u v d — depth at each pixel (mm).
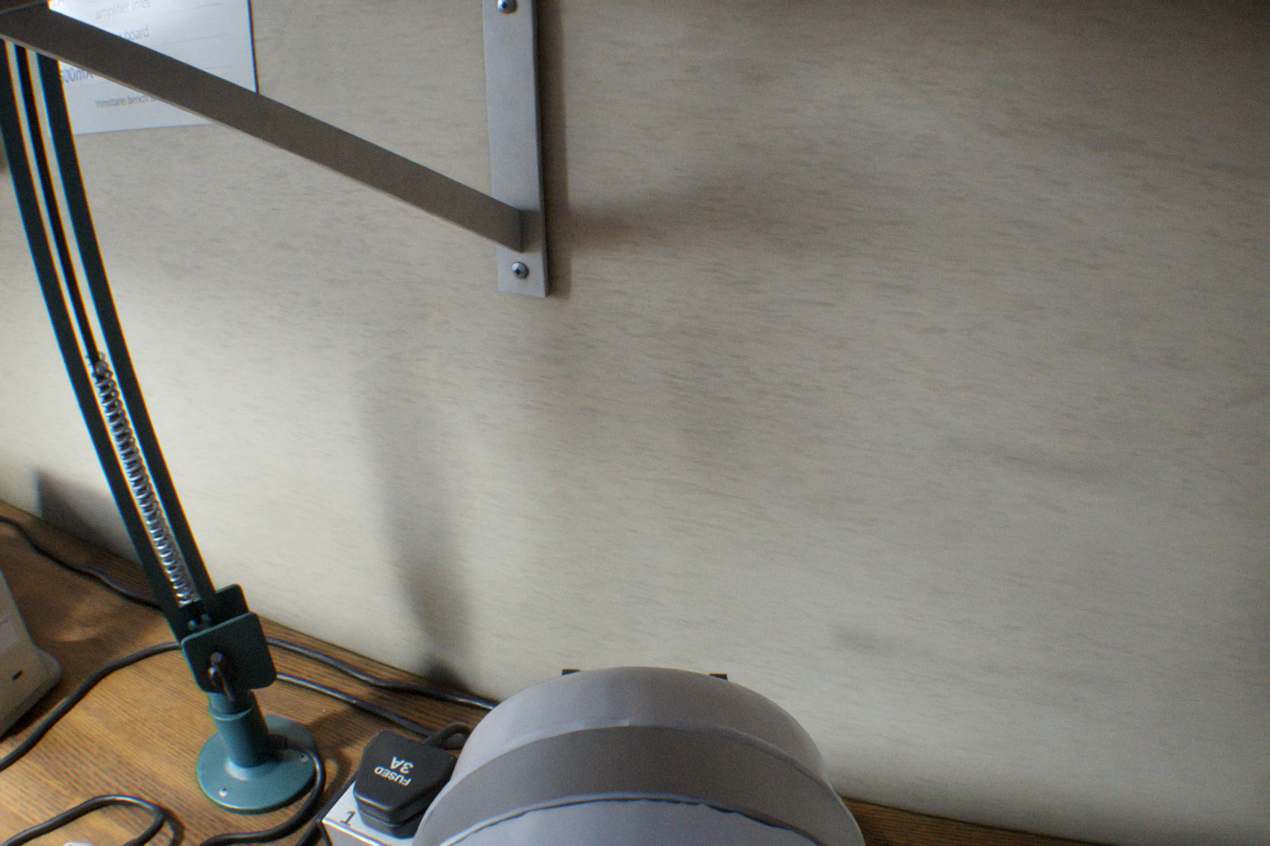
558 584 517
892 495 417
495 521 513
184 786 501
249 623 469
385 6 396
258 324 516
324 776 507
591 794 119
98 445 394
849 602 452
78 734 526
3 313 630
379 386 500
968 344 373
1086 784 450
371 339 488
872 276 376
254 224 483
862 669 468
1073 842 465
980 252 355
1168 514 370
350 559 577
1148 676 408
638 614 505
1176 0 281
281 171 460
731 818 116
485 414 481
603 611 514
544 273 425
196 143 474
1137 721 421
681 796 119
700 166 381
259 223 482
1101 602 401
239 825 480
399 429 509
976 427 388
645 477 462
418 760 453
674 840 108
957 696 454
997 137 332
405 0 392
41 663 539
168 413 588
